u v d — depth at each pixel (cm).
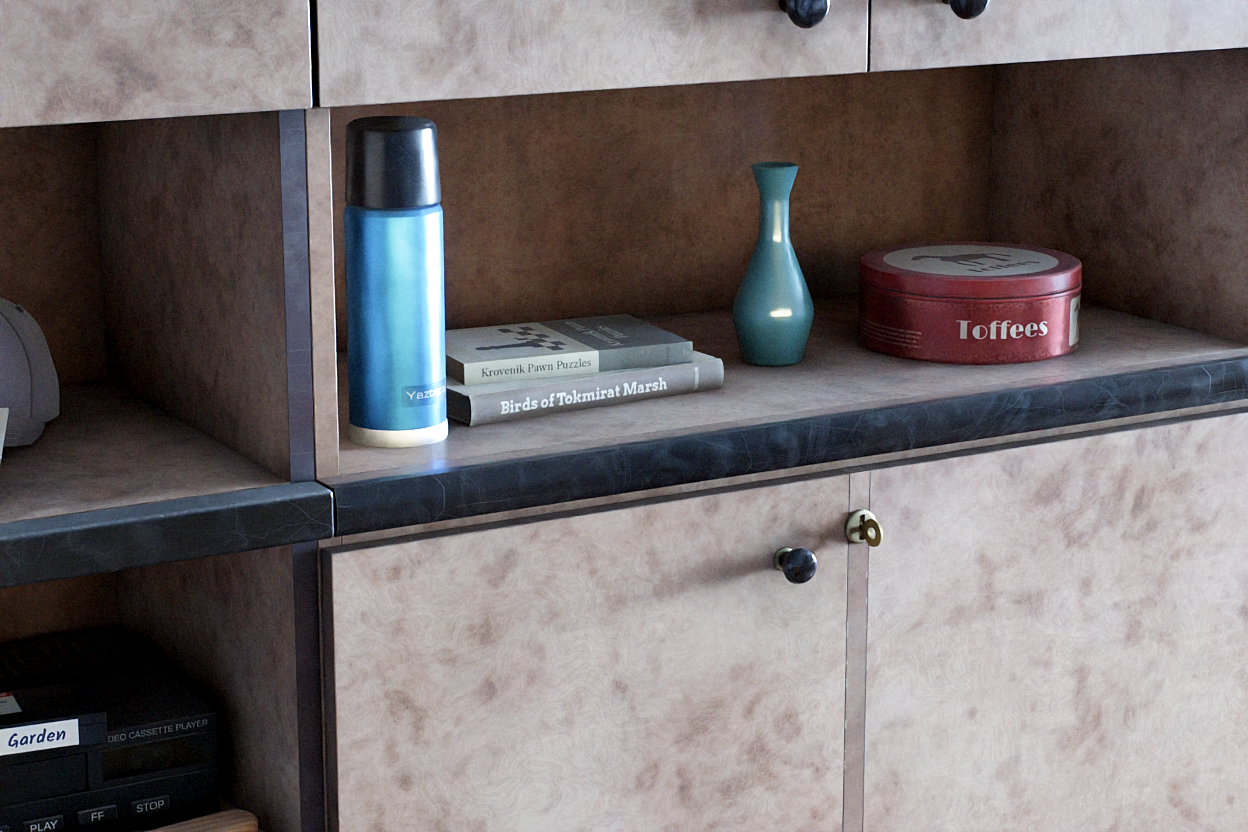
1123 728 224.5
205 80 171.1
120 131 204.4
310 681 186.2
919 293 219.4
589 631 194.9
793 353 218.5
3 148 206.1
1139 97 235.9
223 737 200.2
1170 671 225.9
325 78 175.3
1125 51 209.6
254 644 192.1
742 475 201.5
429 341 191.3
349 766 186.9
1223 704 230.0
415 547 186.0
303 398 181.5
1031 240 251.6
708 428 197.6
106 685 201.5
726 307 243.4
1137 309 239.5
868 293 224.5
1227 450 224.1
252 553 190.3
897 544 208.0
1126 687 223.7
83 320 212.3
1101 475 217.4
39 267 209.5
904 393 209.0
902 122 249.2
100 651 209.4
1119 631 222.0
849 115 246.0
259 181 180.8
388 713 187.7
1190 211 231.9
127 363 209.5
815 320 237.7
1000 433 209.6
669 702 199.9
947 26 200.3
